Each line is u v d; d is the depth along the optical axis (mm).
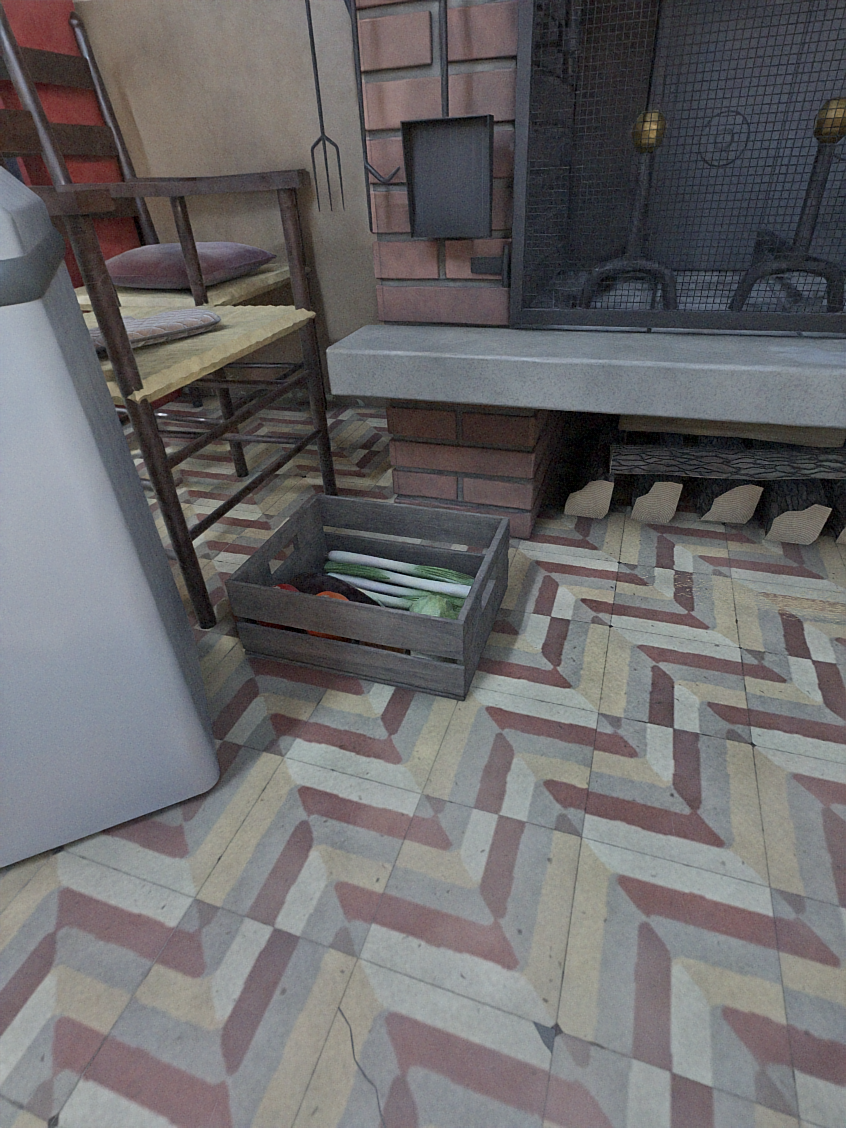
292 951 626
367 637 888
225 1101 528
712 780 768
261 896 674
